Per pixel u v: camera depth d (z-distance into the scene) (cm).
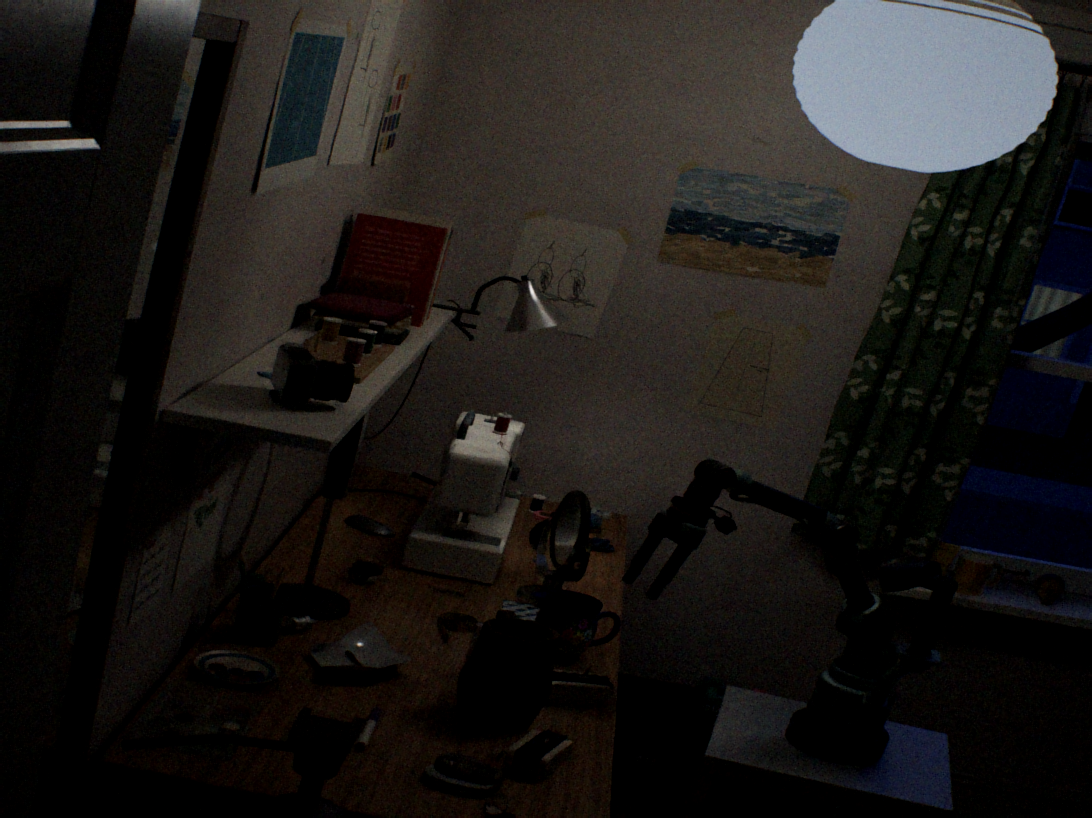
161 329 164.3
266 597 243.5
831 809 360.0
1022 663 361.9
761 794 349.4
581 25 328.4
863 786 261.5
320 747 150.5
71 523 103.2
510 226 341.4
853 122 223.7
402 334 254.8
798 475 352.7
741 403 348.6
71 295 90.9
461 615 266.0
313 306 249.4
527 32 329.5
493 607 277.0
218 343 202.7
